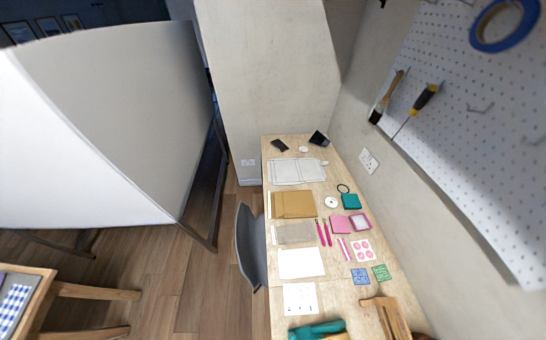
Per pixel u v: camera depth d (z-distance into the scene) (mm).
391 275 583
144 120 534
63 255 1205
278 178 936
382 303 474
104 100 380
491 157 310
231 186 1799
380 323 481
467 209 364
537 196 233
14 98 230
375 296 537
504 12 245
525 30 201
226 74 910
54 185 428
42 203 494
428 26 416
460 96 364
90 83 340
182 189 780
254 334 944
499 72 278
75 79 304
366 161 802
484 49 266
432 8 394
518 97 253
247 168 1588
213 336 929
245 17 717
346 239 687
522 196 257
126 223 669
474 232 363
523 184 256
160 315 990
